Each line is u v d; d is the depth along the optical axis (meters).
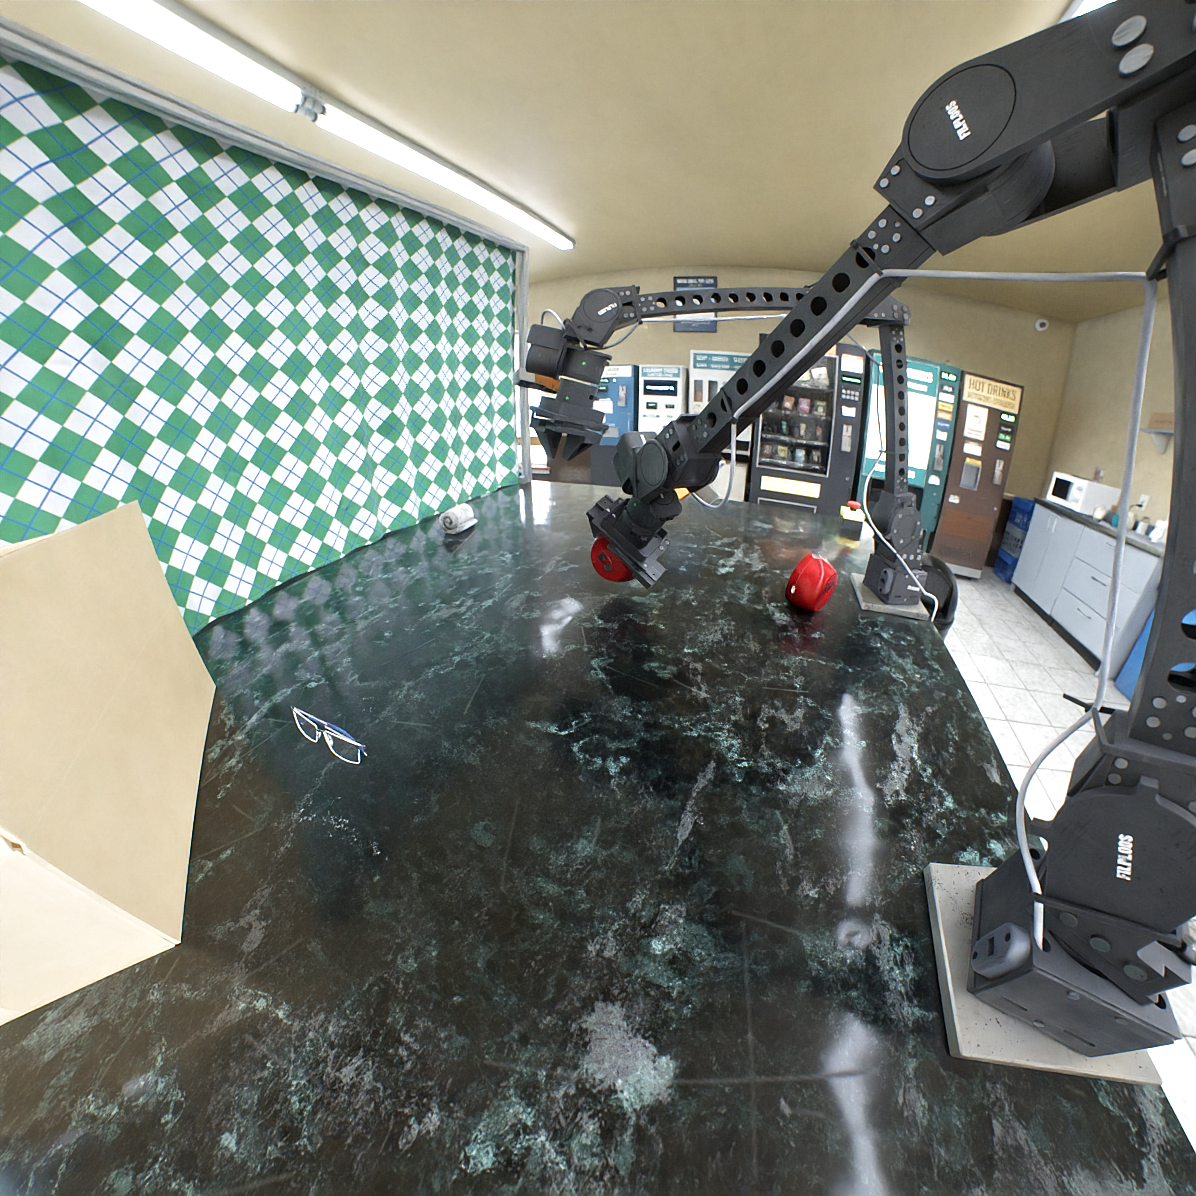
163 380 0.405
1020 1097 0.082
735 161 1.374
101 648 0.191
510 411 1.440
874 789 0.323
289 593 0.709
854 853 0.264
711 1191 0.081
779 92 0.846
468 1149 0.095
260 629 0.576
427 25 0.572
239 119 0.697
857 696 0.455
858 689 0.467
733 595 0.716
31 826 0.090
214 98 0.583
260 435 0.627
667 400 3.632
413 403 1.025
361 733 0.396
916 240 0.152
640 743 0.410
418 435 1.075
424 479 1.138
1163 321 1.150
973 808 0.271
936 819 0.273
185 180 0.309
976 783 0.296
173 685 0.299
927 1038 0.123
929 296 2.468
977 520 2.590
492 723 0.432
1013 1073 0.092
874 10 0.464
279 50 0.519
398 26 0.555
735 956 0.202
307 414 0.711
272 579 0.729
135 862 0.147
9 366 0.208
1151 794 0.081
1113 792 0.096
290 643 0.546
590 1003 0.177
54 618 0.147
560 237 2.498
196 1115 0.076
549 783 0.361
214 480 0.546
